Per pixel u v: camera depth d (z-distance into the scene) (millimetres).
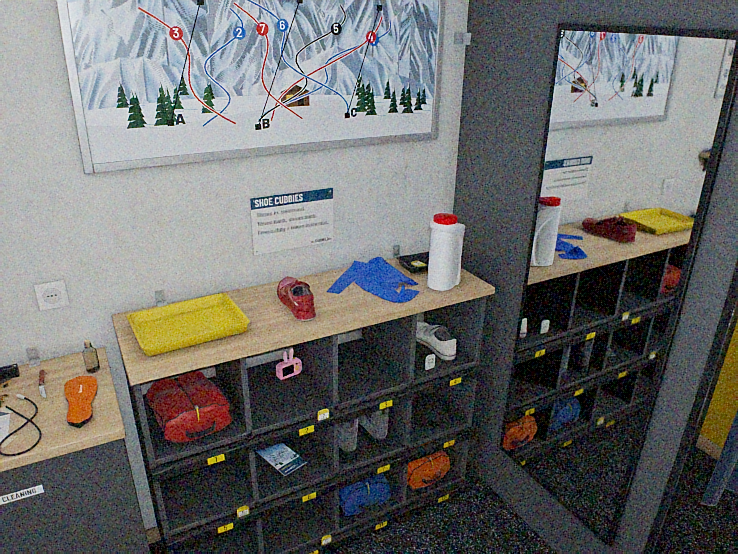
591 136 1593
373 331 2166
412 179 2138
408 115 2012
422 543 2195
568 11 1594
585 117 1598
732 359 2485
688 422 1497
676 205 1404
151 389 1833
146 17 1503
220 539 2051
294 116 1812
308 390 1937
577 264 1730
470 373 2094
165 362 1516
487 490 2454
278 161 1856
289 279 1893
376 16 1817
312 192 1951
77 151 1556
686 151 1352
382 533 2238
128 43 1506
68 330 1726
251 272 1958
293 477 1956
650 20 1381
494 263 2103
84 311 1729
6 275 1582
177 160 1677
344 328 1725
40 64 1434
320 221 2009
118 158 1604
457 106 2113
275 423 1777
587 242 1680
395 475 2235
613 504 1771
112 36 1481
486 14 1887
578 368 1805
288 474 1969
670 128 1377
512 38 1806
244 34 1643
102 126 1552
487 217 2089
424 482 2276
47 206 1570
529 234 1913
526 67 1779
